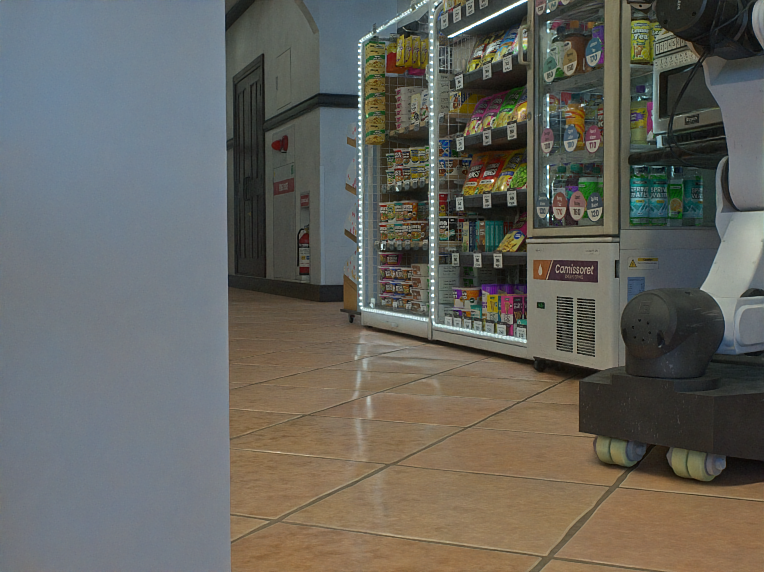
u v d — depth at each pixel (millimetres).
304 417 2541
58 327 899
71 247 900
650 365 1856
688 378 1850
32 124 884
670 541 1456
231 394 2949
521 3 3980
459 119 4567
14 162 880
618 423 1907
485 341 3980
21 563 895
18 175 882
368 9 8132
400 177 5217
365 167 5432
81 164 901
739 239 2123
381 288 5337
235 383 3191
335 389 3058
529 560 1370
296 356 3987
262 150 9793
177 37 927
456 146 4392
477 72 4180
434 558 1381
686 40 1983
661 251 3033
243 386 3132
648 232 3011
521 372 3443
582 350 3218
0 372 883
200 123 937
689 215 3158
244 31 10572
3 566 890
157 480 936
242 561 1371
